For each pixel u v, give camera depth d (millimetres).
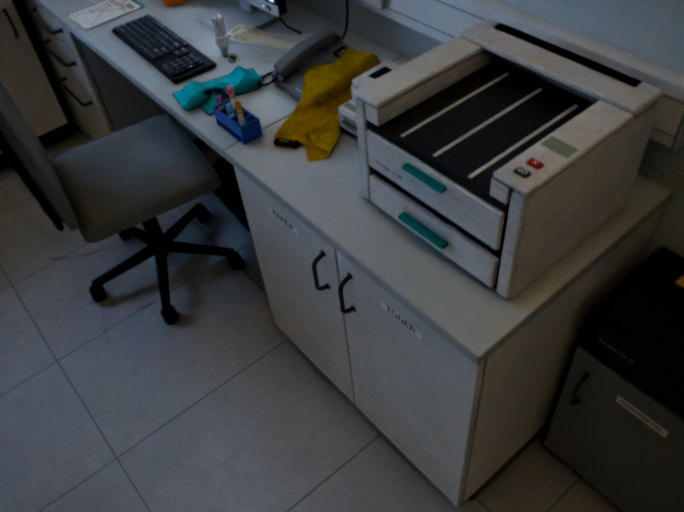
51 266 2323
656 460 1314
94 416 1869
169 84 1701
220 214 2446
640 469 1376
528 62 1141
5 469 1770
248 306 2117
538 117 1110
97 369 1987
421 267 1174
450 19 1446
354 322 1424
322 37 1616
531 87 1176
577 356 1345
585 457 1530
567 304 1211
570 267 1145
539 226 1000
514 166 949
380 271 1175
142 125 2090
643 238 1318
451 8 1425
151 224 2097
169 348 2022
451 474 1448
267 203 1462
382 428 1673
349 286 1336
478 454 1385
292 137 1463
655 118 1164
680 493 1307
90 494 1701
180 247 2184
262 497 1661
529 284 1126
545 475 1640
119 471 1742
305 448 1748
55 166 1989
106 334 2081
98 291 2151
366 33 1797
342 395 1855
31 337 2097
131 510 1662
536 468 1655
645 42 1147
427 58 1184
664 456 1286
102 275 2148
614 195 1157
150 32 1886
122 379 1953
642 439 1315
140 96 2415
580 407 1436
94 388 1938
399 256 1197
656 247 1379
